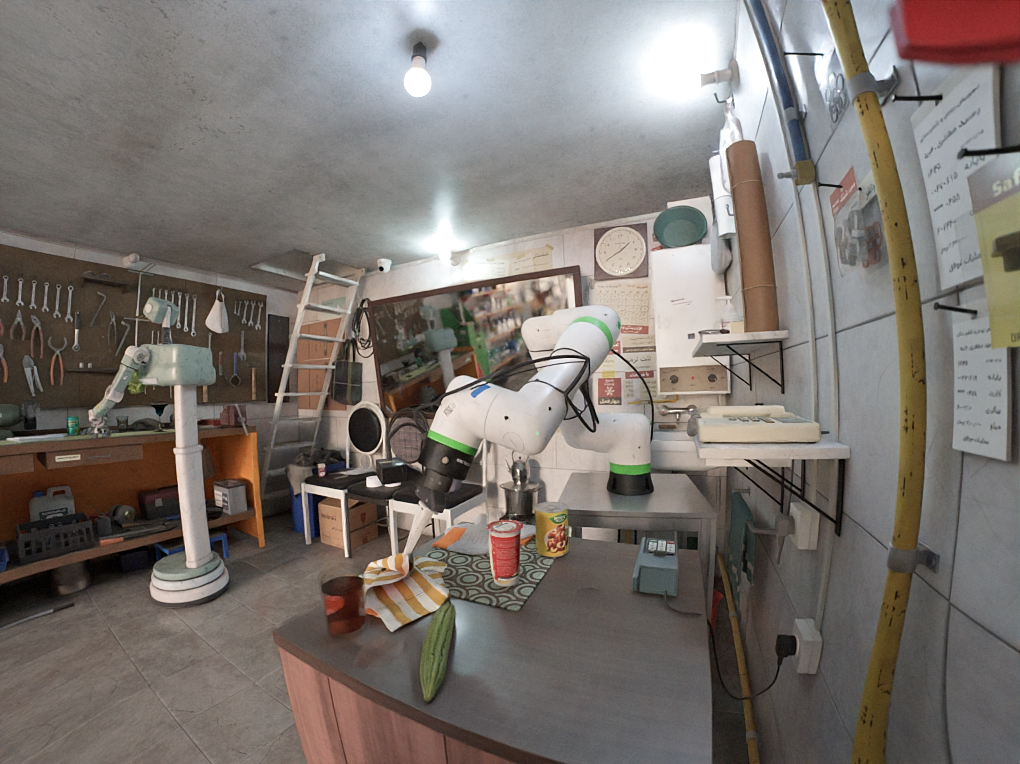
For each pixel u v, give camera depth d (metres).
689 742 0.296
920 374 0.270
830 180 0.471
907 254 0.273
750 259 0.815
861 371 0.439
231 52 0.792
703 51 0.886
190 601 1.474
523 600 0.601
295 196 1.644
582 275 2.150
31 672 0.948
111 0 0.602
